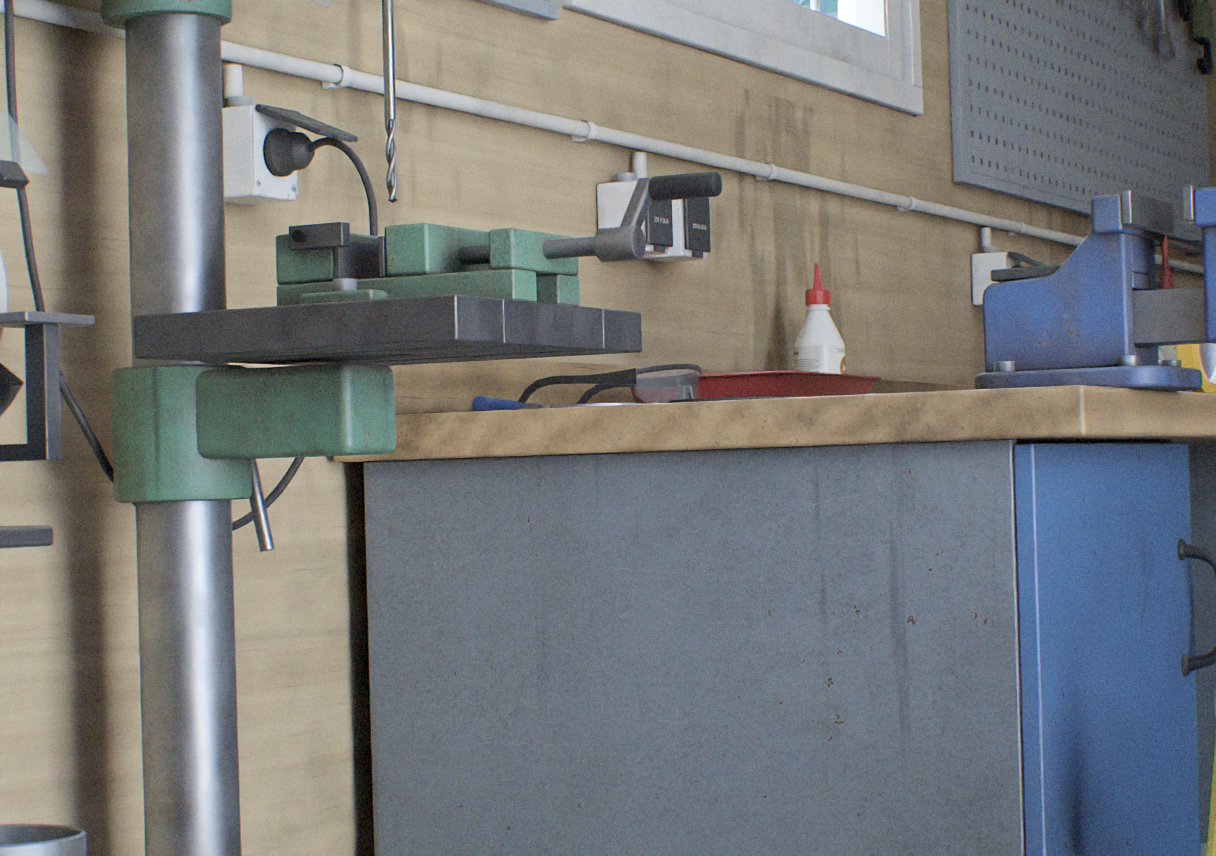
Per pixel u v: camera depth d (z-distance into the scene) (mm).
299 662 2431
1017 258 4077
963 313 4071
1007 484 2207
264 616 2384
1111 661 2377
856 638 2264
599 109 3009
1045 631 2211
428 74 2676
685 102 3212
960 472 2225
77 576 2151
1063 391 2166
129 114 2051
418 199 2649
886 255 3789
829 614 2275
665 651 2342
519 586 2407
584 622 2378
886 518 2253
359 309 1828
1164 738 2524
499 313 1847
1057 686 2235
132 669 2210
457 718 2433
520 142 2841
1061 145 4493
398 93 2584
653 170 3126
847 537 2269
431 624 2446
